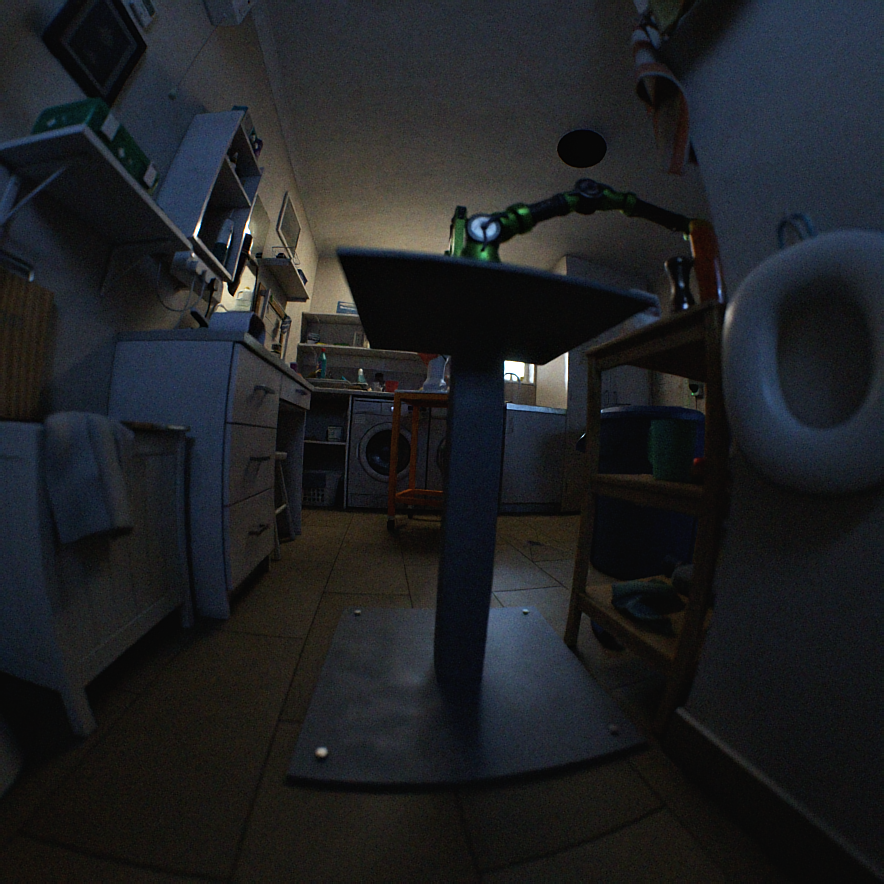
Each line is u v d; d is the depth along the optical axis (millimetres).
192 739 355
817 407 283
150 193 486
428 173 1959
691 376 891
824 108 188
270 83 1083
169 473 641
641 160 1571
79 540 326
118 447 437
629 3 667
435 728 494
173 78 538
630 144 1467
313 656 688
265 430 1049
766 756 242
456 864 241
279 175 1604
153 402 722
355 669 649
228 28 631
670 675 458
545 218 703
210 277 879
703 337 480
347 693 564
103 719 310
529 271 453
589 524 806
